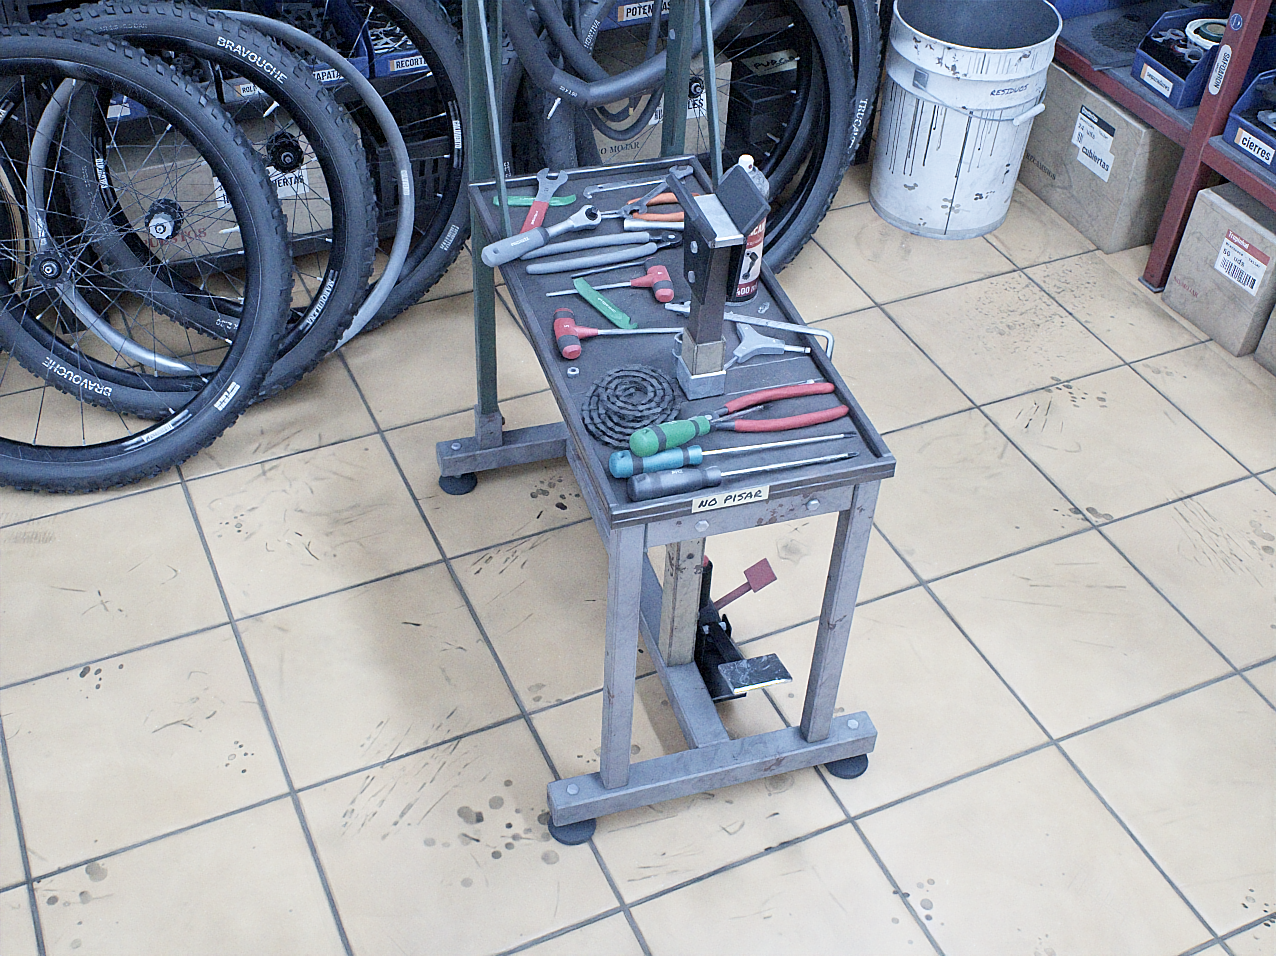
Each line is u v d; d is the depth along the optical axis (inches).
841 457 67.05
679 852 77.82
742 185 64.29
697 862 77.41
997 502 98.99
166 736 82.13
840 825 79.56
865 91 118.59
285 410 103.20
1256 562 95.71
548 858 77.24
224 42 92.67
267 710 83.77
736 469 66.43
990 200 120.88
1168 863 78.58
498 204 81.78
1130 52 118.84
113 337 100.68
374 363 107.50
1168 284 116.05
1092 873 77.92
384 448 100.66
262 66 93.67
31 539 92.99
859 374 108.77
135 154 104.91
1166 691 87.36
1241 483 101.38
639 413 68.23
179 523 94.53
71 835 77.25
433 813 79.03
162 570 91.43
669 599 79.90
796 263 119.25
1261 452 103.89
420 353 108.59
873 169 124.85
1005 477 100.89
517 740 82.81
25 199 114.00
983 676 87.63
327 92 95.69
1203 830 80.22
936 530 96.74
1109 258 121.45
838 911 75.61
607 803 76.87
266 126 108.58
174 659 86.22
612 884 76.34
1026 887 77.12
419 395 104.99
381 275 105.59
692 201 63.29
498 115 78.99
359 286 99.96
